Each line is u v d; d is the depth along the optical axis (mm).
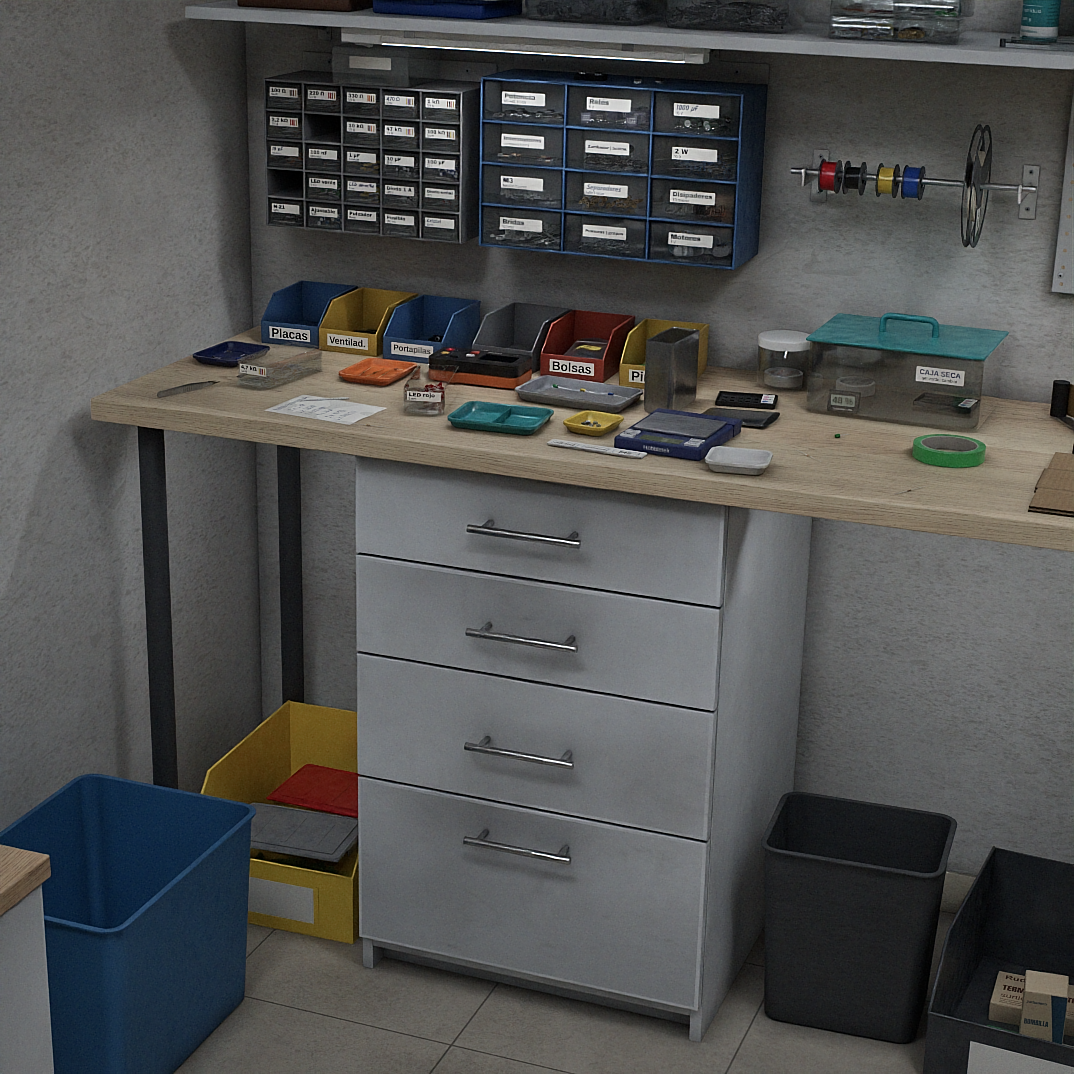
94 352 3134
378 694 3060
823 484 2719
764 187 3197
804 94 3130
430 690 3025
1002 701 3312
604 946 3052
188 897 2899
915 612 3320
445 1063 2998
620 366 3163
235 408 3011
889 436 2944
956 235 3112
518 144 3167
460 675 2999
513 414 2998
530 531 2886
